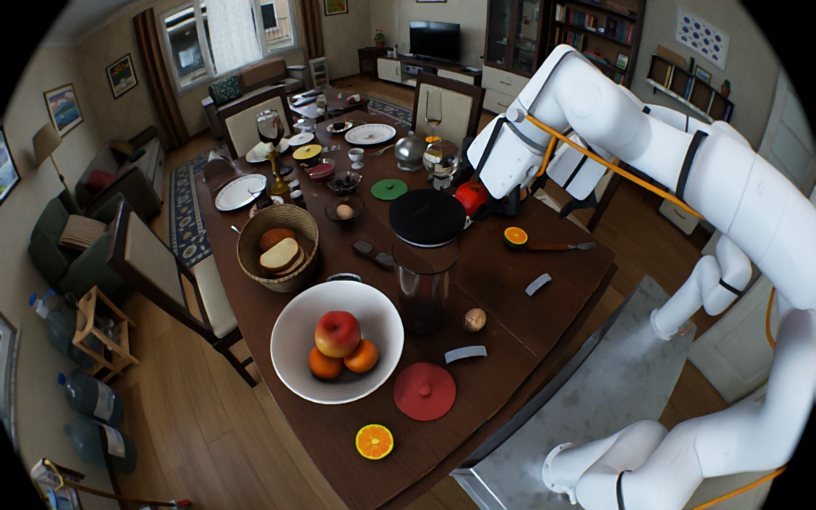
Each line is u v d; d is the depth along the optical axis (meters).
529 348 0.507
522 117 0.299
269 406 1.124
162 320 1.393
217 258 0.678
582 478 0.269
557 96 0.247
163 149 2.998
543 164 0.343
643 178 2.264
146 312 1.425
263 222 0.684
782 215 0.056
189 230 1.934
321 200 0.811
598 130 0.206
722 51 0.661
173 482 0.786
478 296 0.588
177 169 2.760
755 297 0.593
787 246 0.054
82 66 1.150
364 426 0.402
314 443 0.406
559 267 0.631
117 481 0.652
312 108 2.252
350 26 3.848
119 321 1.361
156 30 1.797
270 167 0.968
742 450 0.074
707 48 0.799
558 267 0.631
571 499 0.399
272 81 3.500
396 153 0.857
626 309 0.729
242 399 1.134
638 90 1.770
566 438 0.520
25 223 0.557
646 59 1.476
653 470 0.165
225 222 0.774
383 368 0.454
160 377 1.150
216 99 2.940
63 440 0.415
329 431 0.421
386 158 0.953
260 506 0.811
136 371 1.146
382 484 0.364
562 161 0.461
